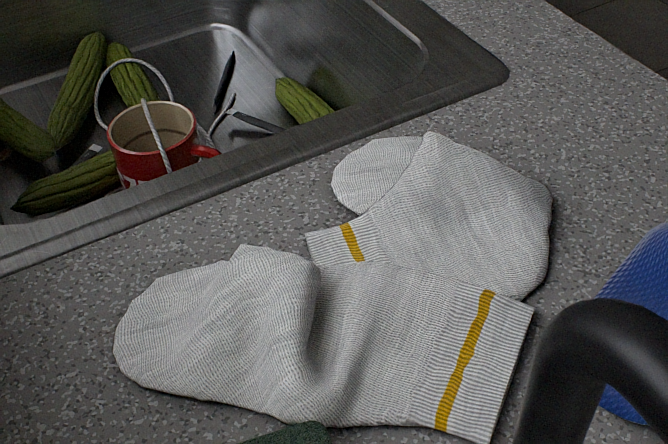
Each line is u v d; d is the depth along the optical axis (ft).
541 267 1.699
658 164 1.943
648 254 1.702
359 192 1.884
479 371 1.529
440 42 2.335
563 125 2.062
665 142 1.997
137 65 3.154
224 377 1.528
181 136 2.704
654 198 1.864
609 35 7.769
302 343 1.495
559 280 1.709
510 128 2.064
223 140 2.997
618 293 1.668
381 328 1.580
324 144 2.036
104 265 1.804
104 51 3.261
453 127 2.078
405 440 1.468
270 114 3.091
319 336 1.592
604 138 2.019
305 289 1.552
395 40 2.450
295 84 3.037
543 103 2.128
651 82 2.168
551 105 2.121
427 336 1.575
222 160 2.020
